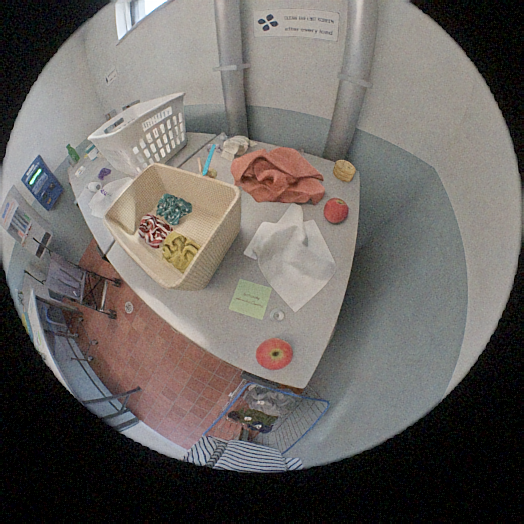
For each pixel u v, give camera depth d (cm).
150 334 97.2
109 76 62.7
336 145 54.7
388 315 45.8
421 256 41.6
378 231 91.4
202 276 28.4
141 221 39.2
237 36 33.4
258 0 19.6
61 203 93.3
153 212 44.8
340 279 33.1
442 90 17.0
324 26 24.1
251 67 49.4
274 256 35.7
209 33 36.8
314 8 18.3
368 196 76.5
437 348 12.2
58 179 81.5
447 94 16.3
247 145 65.6
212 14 27.1
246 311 29.9
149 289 31.6
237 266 36.1
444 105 20.6
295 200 43.6
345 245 38.1
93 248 145.1
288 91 53.9
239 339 26.3
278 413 35.7
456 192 26.9
